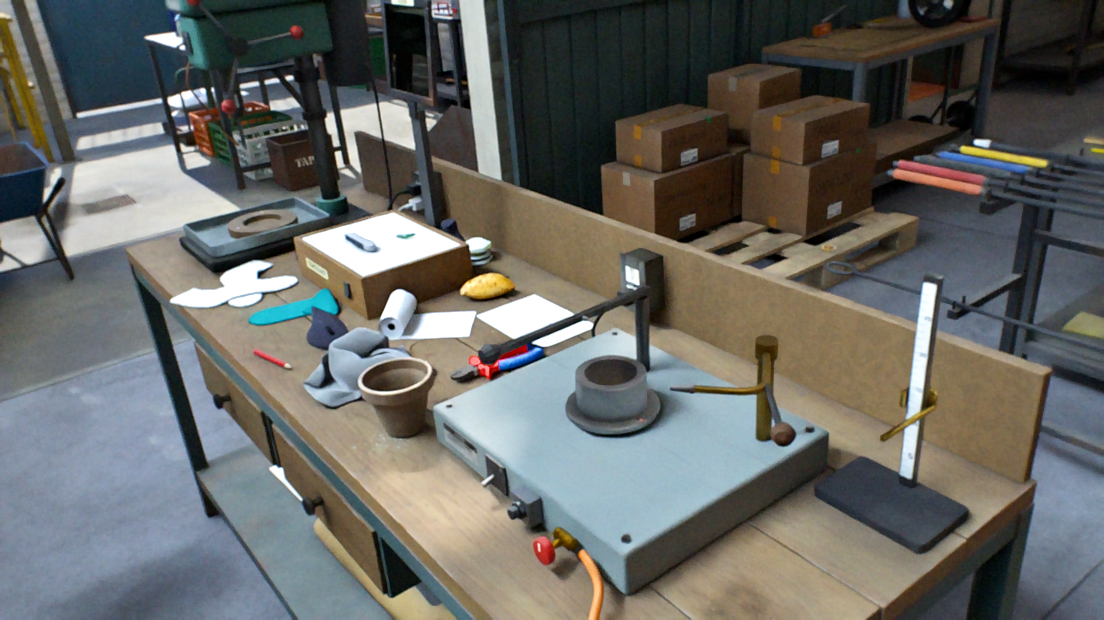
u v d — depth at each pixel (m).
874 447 1.280
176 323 3.917
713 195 4.066
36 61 6.362
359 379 1.368
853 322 1.319
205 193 5.703
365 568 1.400
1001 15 6.531
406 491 1.263
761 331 1.478
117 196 5.774
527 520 1.145
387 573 1.338
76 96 8.122
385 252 1.880
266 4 2.019
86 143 7.202
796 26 5.028
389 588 1.351
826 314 1.355
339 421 1.448
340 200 2.313
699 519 1.085
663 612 1.021
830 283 3.762
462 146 4.584
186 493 2.761
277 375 1.608
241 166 5.713
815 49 4.386
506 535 1.160
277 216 2.279
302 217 2.313
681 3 4.448
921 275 3.809
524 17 3.859
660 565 1.064
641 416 1.245
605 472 1.160
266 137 5.700
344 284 1.815
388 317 1.691
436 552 1.141
